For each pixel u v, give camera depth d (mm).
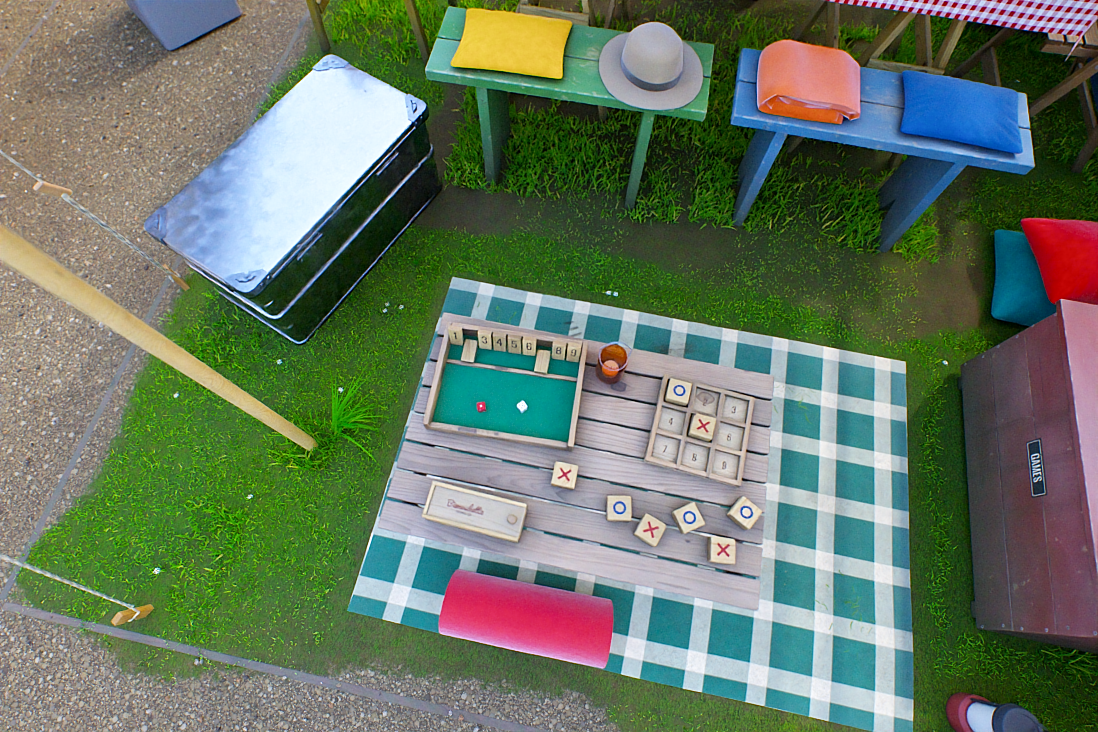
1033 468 1392
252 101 2138
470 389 1224
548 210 1972
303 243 1522
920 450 1676
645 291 1860
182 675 1442
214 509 1591
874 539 1579
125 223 1934
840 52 1553
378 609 1500
